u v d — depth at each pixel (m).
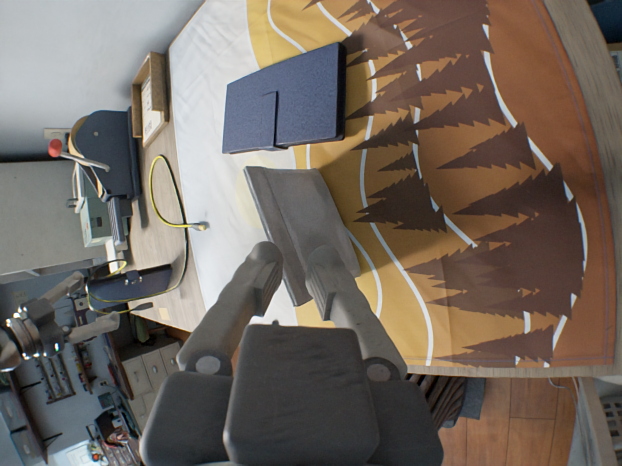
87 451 4.284
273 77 0.282
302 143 0.277
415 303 0.236
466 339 0.208
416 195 0.224
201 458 0.055
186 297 0.524
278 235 0.210
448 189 0.206
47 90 0.469
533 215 0.167
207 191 0.419
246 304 0.135
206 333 0.111
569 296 0.154
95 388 2.364
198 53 0.403
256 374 0.059
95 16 0.346
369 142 0.244
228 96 0.334
